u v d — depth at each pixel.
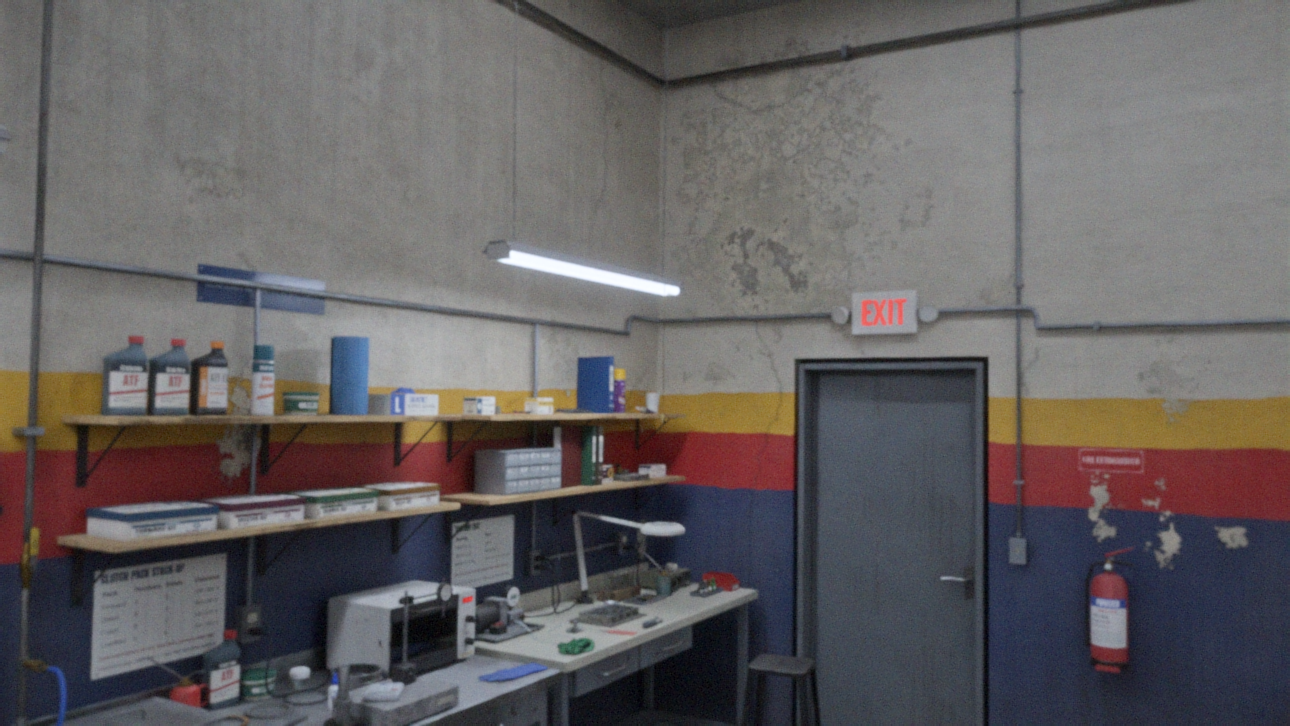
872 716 4.962
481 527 4.210
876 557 4.985
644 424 5.391
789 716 5.033
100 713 2.707
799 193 5.124
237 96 3.202
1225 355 4.123
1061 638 4.399
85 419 2.648
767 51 5.251
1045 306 4.491
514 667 3.516
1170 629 4.184
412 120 3.885
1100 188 4.394
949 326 4.706
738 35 5.342
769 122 5.228
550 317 4.658
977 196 4.665
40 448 2.663
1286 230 4.032
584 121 4.918
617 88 5.186
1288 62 4.053
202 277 3.041
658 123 5.554
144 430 2.918
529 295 4.521
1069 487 4.408
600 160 5.040
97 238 2.802
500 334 4.339
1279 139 4.058
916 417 4.912
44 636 2.668
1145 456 4.259
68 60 2.737
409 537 3.741
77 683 2.742
